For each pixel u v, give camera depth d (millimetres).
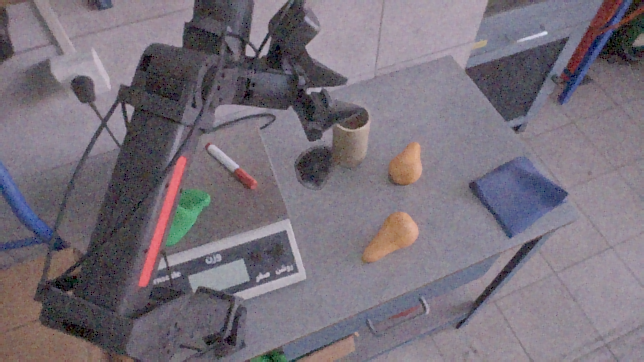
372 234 908
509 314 1678
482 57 1515
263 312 823
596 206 1925
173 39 833
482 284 1739
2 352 742
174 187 421
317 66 583
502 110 2061
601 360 1590
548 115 2195
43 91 810
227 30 450
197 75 402
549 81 1824
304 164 998
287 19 476
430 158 1008
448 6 1046
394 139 1035
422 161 1003
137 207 323
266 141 1031
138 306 407
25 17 698
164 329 434
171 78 406
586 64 2008
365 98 1102
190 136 331
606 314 1678
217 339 716
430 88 1121
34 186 982
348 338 1254
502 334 1639
